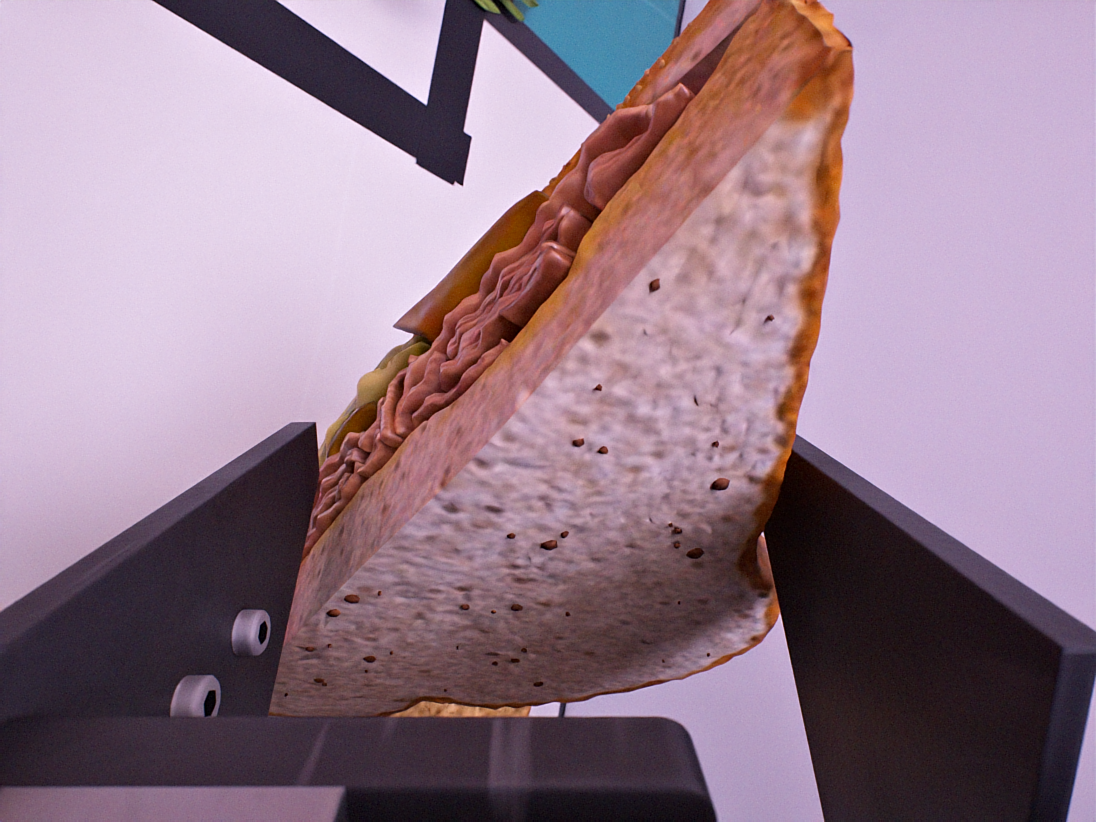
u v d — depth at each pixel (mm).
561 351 74
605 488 90
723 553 108
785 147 60
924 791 68
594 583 111
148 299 217
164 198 217
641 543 103
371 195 280
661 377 77
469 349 93
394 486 100
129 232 210
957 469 339
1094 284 316
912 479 350
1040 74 339
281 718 51
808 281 71
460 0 306
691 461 89
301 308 261
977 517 331
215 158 228
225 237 234
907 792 71
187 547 76
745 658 388
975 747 60
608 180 79
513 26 336
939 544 69
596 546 102
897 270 367
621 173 79
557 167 377
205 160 225
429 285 312
